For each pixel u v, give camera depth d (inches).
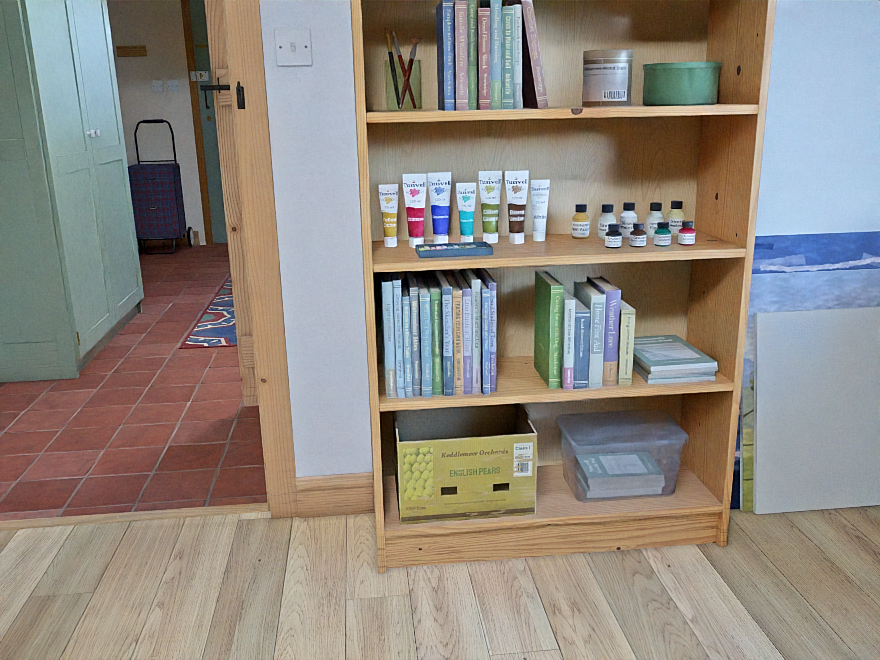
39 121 122.86
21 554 81.99
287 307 81.97
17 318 130.70
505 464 76.51
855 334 85.77
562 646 66.74
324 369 84.27
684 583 74.99
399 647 67.02
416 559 78.31
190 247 251.58
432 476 75.99
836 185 84.92
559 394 74.24
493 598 73.30
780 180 84.07
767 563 77.90
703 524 80.88
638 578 75.89
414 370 73.31
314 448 86.63
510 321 83.84
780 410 85.77
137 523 87.59
